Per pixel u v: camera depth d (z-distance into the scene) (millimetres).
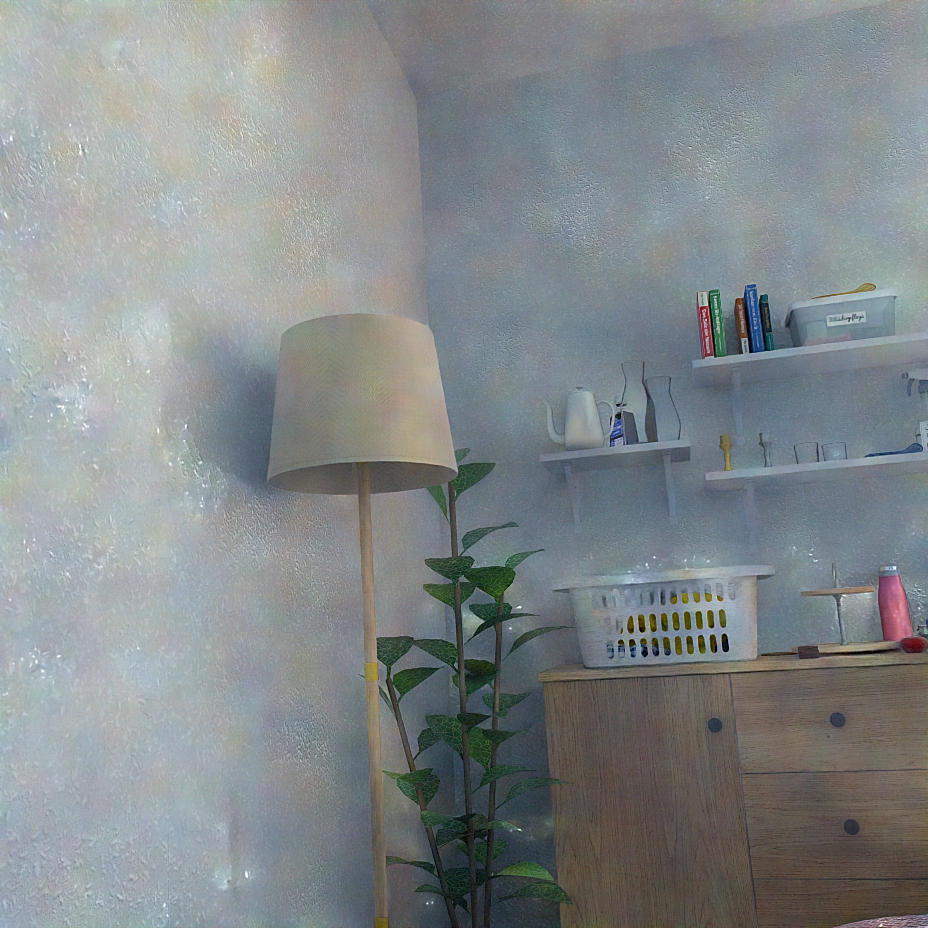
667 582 2299
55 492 1120
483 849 2004
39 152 1157
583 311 2882
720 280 2793
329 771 1844
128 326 1310
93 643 1162
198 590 1423
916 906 2027
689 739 2198
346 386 1500
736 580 2264
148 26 1450
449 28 2804
